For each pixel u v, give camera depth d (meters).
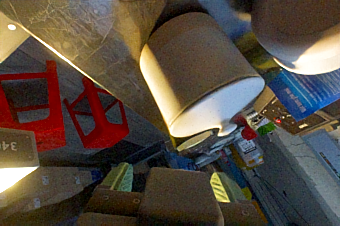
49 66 1.076
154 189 0.077
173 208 0.066
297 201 1.976
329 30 0.166
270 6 0.199
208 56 0.173
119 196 0.104
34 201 1.974
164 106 0.198
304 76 0.421
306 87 0.416
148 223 0.065
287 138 1.282
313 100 0.408
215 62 0.170
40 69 1.120
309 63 0.207
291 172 1.728
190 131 0.213
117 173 0.140
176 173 0.092
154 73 0.203
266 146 2.018
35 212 2.170
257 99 0.652
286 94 0.443
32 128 0.896
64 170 2.306
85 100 1.572
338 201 1.118
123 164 0.157
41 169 2.045
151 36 0.204
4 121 0.861
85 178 2.753
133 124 2.460
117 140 1.455
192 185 0.083
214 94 0.159
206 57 0.173
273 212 2.907
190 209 0.067
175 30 0.190
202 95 0.163
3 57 0.710
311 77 0.414
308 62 0.203
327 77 0.404
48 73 1.054
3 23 0.612
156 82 0.202
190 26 0.189
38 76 1.022
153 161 4.071
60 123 0.961
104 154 3.016
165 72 0.189
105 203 0.097
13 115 1.156
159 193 0.074
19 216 1.946
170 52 0.187
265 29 0.201
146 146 3.729
